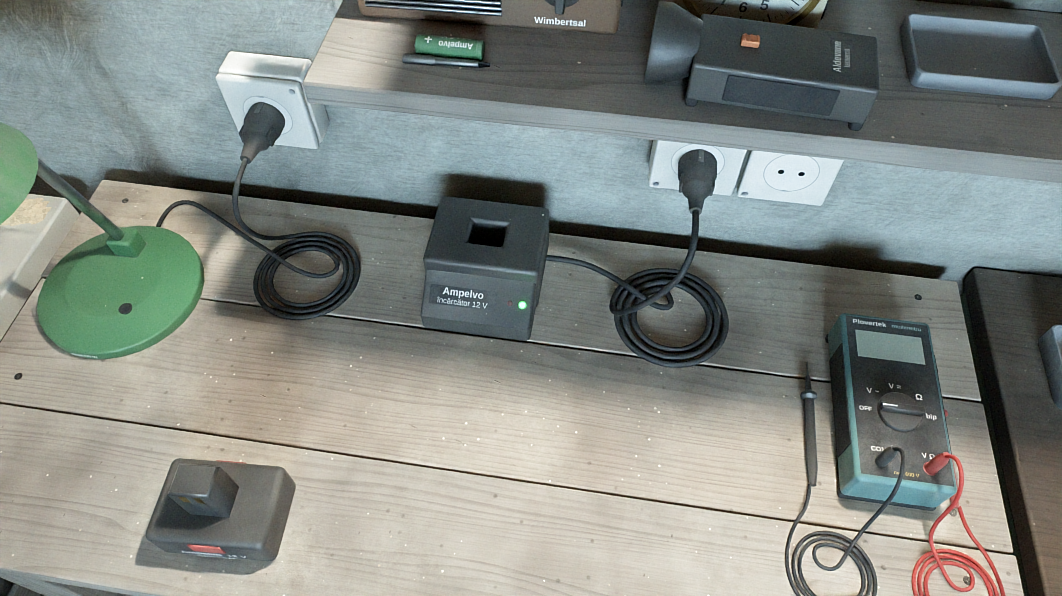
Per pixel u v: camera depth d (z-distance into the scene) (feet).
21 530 2.175
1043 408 2.386
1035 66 1.751
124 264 2.605
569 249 2.752
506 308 2.475
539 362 2.486
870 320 2.379
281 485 2.109
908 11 1.886
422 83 1.737
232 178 2.960
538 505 2.213
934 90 1.720
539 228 2.527
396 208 2.957
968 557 2.114
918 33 1.821
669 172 2.372
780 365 2.477
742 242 2.804
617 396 2.414
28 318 2.588
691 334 2.545
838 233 2.682
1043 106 1.689
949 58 1.768
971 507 2.207
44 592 2.771
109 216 2.846
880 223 2.607
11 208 1.797
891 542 2.150
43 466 2.285
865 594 2.061
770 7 1.735
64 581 2.130
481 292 2.480
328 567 2.114
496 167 2.674
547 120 1.717
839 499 2.222
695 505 2.217
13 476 2.267
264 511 2.051
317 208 2.866
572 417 2.373
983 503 2.214
